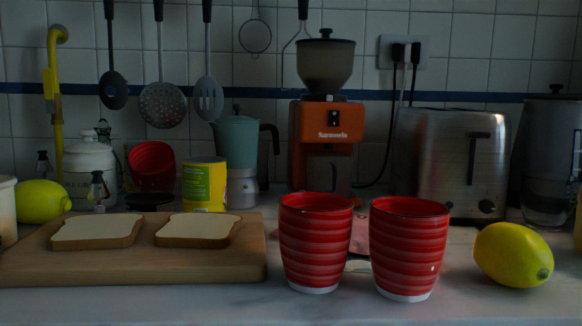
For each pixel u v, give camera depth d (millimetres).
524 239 465
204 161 700
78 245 516
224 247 533
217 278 483
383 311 432
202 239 529
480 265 499
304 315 421
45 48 927
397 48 938
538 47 987
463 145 686
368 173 1020
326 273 453
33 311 419
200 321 407
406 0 950
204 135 981
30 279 464
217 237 535
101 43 931
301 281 459
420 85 988
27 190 648
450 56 979
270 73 963
